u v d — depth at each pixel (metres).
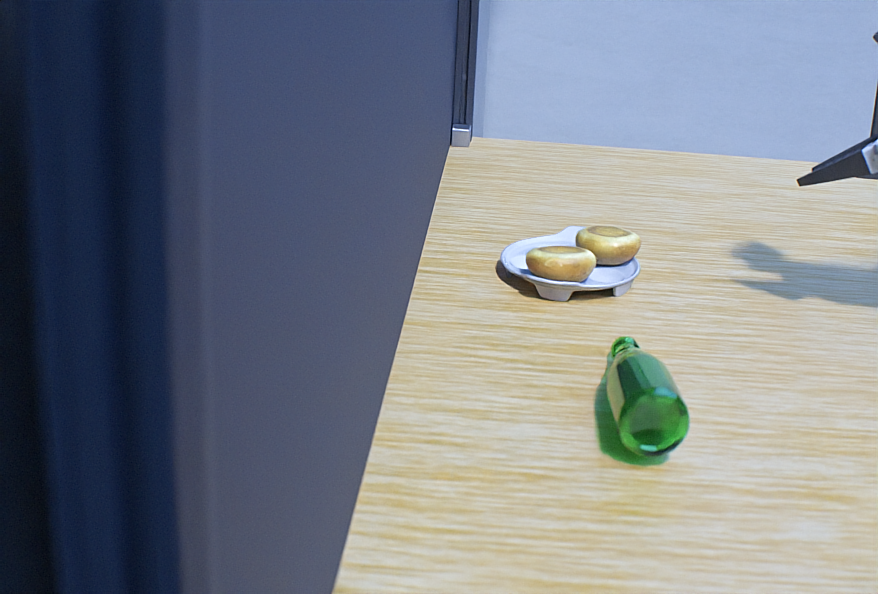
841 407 1.213
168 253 0.311
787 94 4.068
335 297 0.825
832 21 3.978
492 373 1.255
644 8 4.031
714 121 4.123
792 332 1.374
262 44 0.544
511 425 1.159
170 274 0.313
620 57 4.090
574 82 4.132
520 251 1.518
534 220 1.672
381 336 1.134
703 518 1.023
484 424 1.158
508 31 4.102
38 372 0.626
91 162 0.305
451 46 1.836
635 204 1.751
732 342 1.345
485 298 1.427
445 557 0.960
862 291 1.493
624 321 1.385
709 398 1.223
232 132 0.500
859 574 0.952
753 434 1.158
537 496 1.047
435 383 1.230
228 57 0.483
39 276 0.315
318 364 0.770
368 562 0.949
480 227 1.638
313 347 0.746
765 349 1.331
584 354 1.304
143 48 0.295
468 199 1.737
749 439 1.149
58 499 0.336
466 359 1.282
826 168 1.307
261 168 0.562
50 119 0.303
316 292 0.744
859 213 1.762
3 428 0.586
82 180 0.306
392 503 1.028
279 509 0.664
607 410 1.193
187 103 0.318
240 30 0.500
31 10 0.294
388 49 1.028
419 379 1.236
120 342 0.327
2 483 0.588
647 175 1.876
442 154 1.804
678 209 1.740
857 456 1.124
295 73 0.626
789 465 1.107
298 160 0.653
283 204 0.620
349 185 0.854
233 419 0.537
